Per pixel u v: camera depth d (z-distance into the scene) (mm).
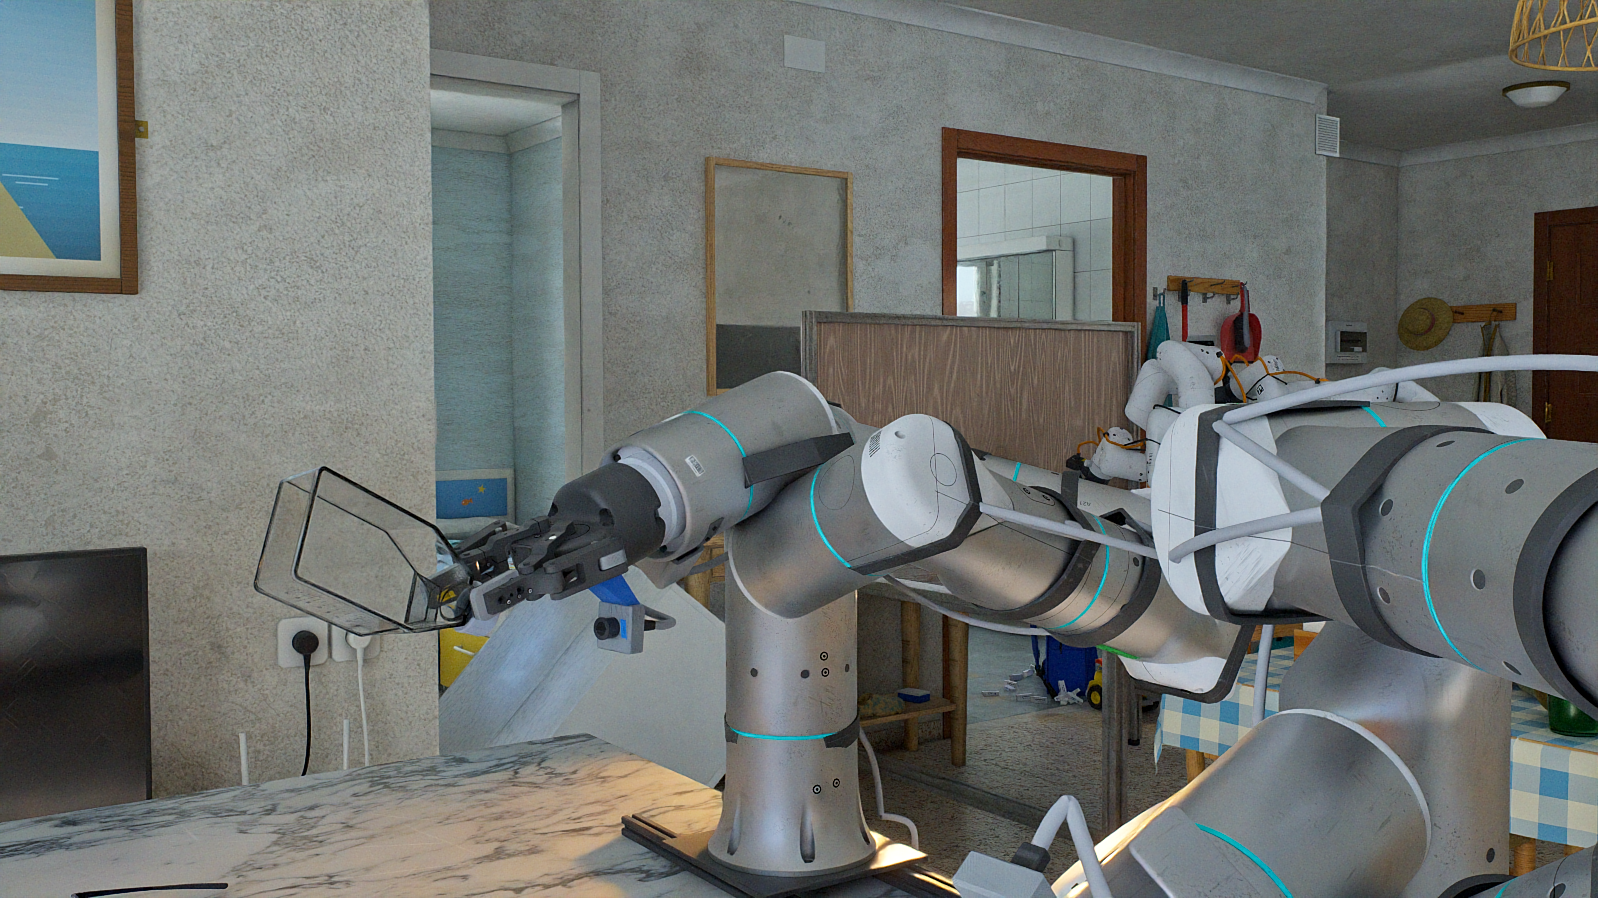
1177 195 5535
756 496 1096
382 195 2460
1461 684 757
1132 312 5397
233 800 1594
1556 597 513
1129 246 5399
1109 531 1157
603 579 949
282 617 2377
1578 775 1746
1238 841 604
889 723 4731
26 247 2133
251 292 2334
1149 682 1289
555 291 6811
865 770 4466
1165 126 5483
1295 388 3600
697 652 2955
